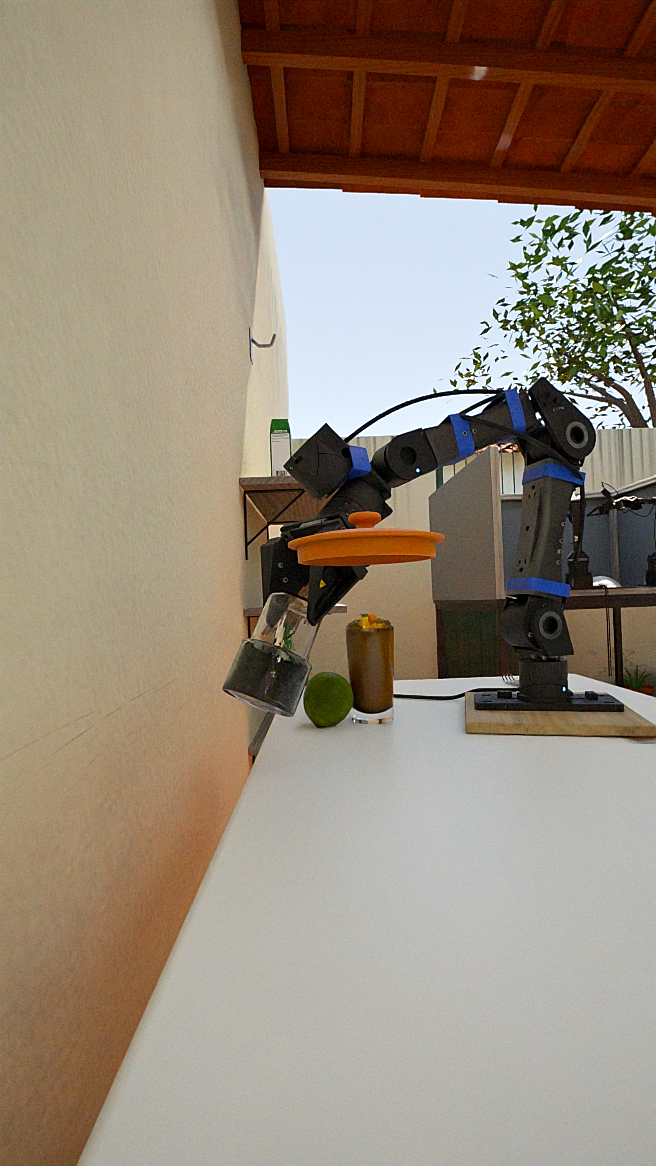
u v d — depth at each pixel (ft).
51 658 1.488
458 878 1.059
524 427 2.321
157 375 2.570
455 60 6.218
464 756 1.872
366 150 8.057
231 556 4.480
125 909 1.935
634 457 13.648
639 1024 0.675
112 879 1.833
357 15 5.996
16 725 1.306
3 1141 1.163
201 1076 0.625
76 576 1.658
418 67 6.283
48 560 1.491
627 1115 0.554
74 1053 1.507
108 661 1.879
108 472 1.937
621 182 8.025
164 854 2.412
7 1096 1.189
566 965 0.793
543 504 2.372
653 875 1.035
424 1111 0.571
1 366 1.291
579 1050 0.640
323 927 0.915
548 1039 0.659
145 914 2.136
